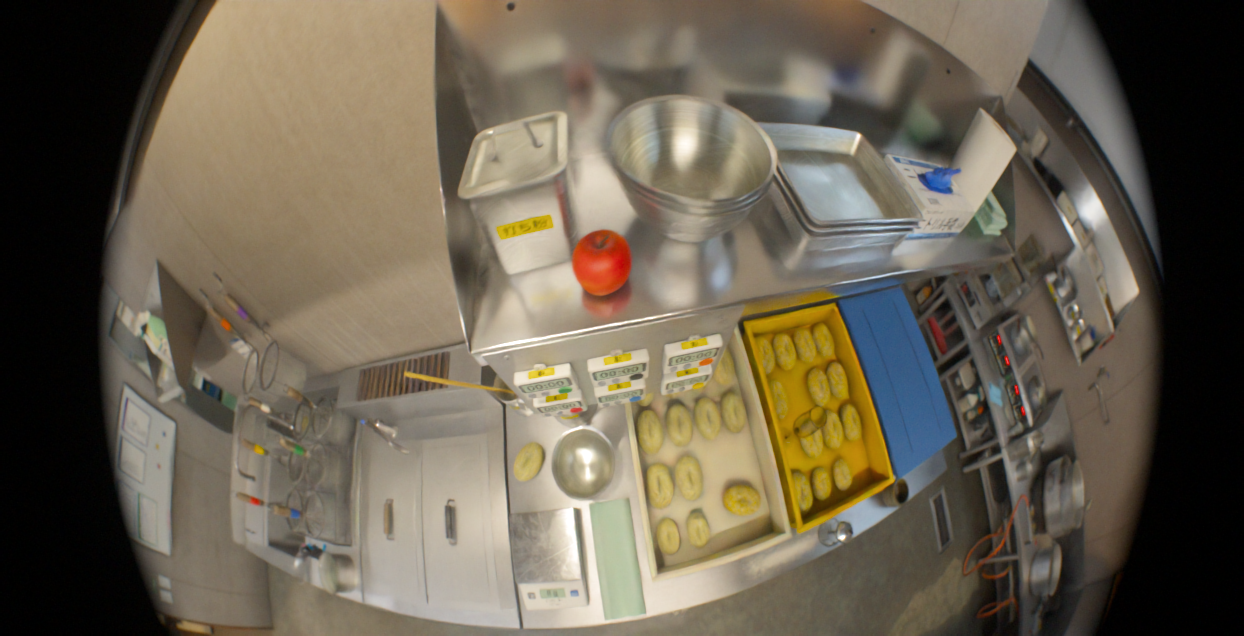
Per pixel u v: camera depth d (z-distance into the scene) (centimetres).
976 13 19.4
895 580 117.6
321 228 42.6
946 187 38.1
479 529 78.0
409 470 84.6
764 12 32.2
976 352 127.1
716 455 86.2
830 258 39.1
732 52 37.6
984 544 107.7
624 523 77.6
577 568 69.1
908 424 75.7
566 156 29.1
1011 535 92.5
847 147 46.4
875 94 41.9
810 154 45.8
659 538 74.6
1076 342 53.7
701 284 37.5
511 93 37.9
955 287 149.5
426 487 82.8
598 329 35.5
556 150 30.1
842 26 32.2
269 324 54.9
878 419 81.3
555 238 35.4
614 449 89.1
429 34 27.1
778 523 72.0
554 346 36.0
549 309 36.5
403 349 83.4
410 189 45.0
